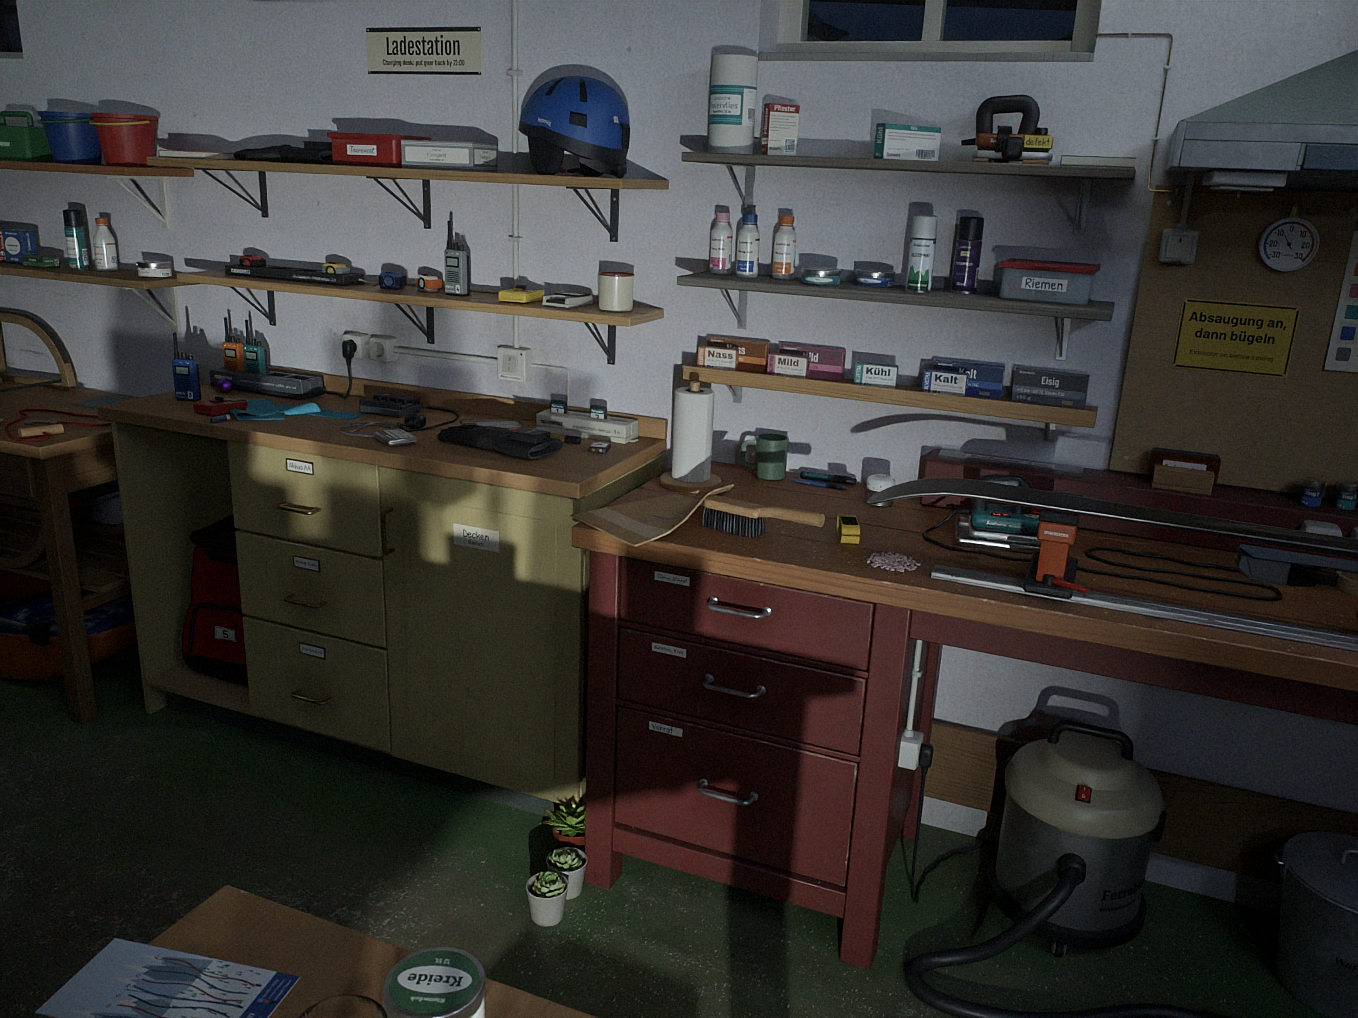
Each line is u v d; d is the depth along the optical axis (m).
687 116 2.443
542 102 2.323
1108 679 2.407
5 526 3.403
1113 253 2.178
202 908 1.143
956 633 1.924
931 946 2.247
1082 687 2.434
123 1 2.968
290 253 2.973
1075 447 2.305
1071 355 2.259
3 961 2.094
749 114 2.294
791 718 2.092
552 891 2.253
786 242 2.332
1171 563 2.045
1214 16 2.008
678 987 2.103
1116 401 2.249
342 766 2.817
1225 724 2.334
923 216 2.163
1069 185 2.177
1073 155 1.981
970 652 2.515
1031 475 2.233
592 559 2.169
